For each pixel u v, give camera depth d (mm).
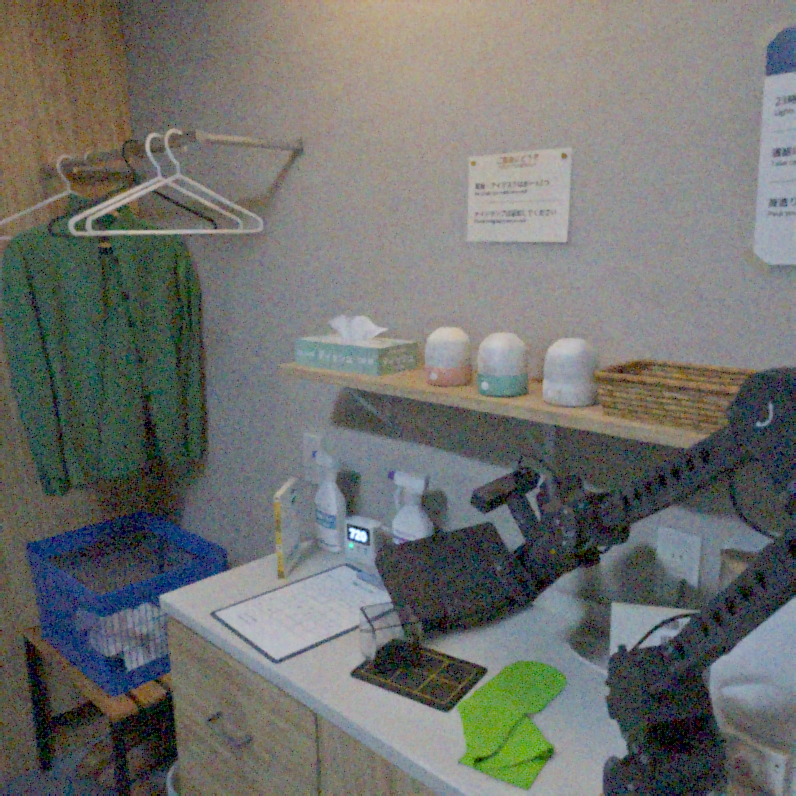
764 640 864
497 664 1177
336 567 1534
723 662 922
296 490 1561
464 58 1306
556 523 972
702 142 1044
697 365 1058
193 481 2232
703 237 1063
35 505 2104
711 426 918
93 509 2227
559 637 1254
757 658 873
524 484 1098
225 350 1996
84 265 1780
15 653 2118
